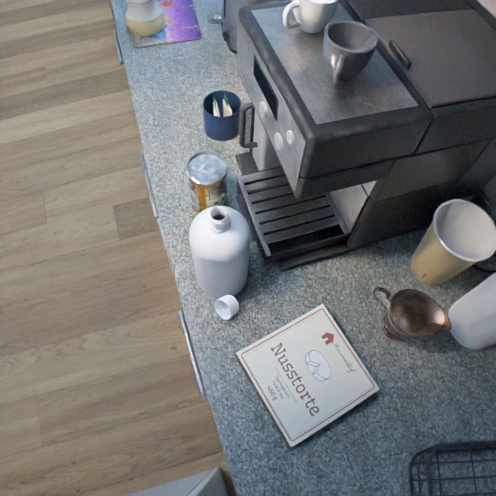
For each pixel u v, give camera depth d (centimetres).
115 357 154.6
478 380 66.1
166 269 173.3
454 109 46.9
